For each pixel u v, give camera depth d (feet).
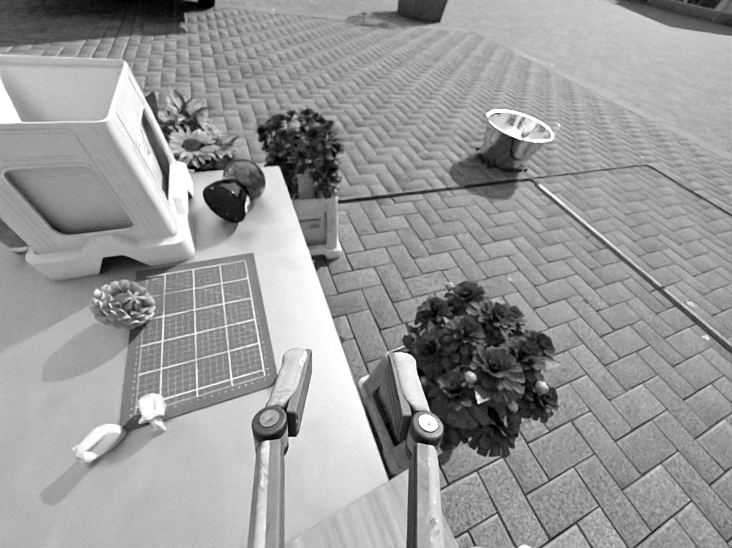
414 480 0.270
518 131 7.073
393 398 0.378
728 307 4.853
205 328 1.569
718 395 3.740
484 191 6.114
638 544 2.637
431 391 1.571
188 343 1.505
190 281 1.743
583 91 12.421
